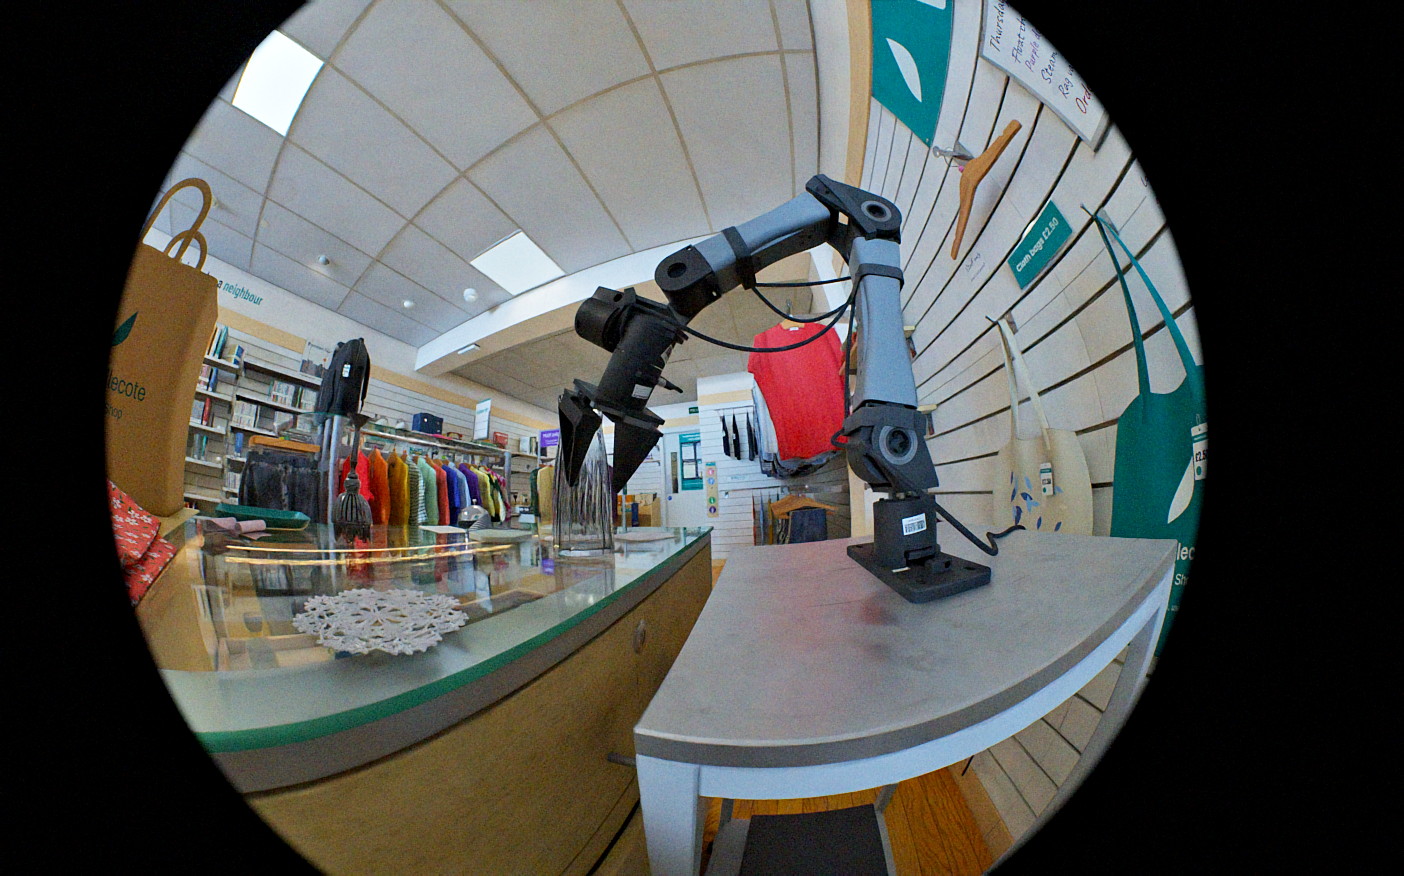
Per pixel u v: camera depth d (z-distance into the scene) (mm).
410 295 2122
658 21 503
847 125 732
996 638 63
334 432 894
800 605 188
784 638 143
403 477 1113
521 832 62
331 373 1033
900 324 226
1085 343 151
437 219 1440
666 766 72
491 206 1477
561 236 1865
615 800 145
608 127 1082
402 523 1068
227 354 757
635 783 182
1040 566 91
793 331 1484
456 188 1256
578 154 1232
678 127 1097
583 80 791
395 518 1108
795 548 392
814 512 1831
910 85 270
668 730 78
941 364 711
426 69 462
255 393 1131
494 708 96
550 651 142
